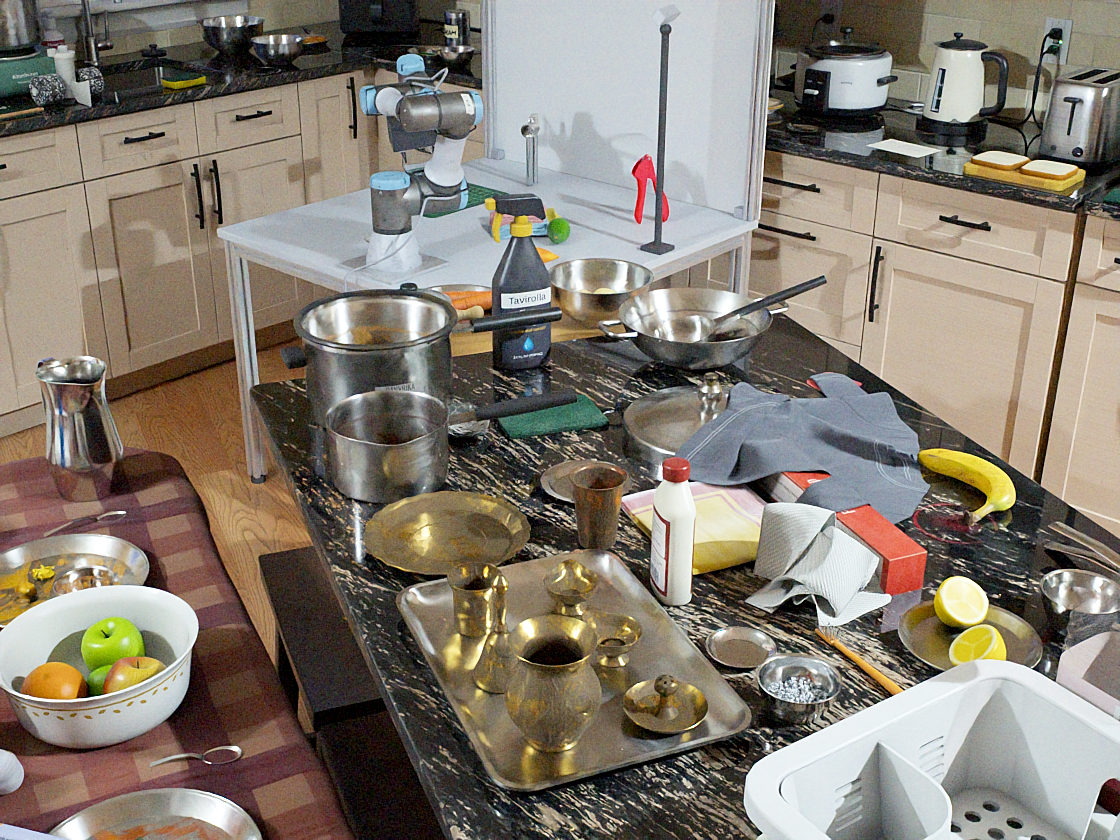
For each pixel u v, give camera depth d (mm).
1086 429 3228
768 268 3697
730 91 3489
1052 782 1199
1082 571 1537
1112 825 1188
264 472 3748
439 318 2030
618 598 1558
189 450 3929
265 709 1629
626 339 2270
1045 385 3253
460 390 2081
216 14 4686
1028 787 1220
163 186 4042
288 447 1903
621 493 1636
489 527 1702
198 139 4084
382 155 4638
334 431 1819
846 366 2174
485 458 1877
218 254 4258
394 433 1881
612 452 1896
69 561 1935
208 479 3770
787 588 1574
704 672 1413
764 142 3473
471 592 1455
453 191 3138
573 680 1278
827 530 1532
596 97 3785
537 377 2127
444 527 1701
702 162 3618
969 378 3393
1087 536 1627
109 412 2085
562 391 1830
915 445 1915
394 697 1394
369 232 3439
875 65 3640
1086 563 1638
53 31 4179
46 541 1951
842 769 1142
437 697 1395
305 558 2193
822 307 3620
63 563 1930
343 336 2066
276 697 1653
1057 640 1493
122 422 4093
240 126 4190
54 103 3800
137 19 4473
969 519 1713
